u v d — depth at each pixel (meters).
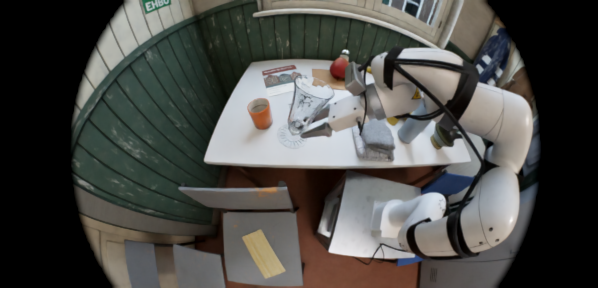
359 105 0.249
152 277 0.195
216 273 0.441
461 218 0.083
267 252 0.530
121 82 0.155
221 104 1.052
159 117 0.429
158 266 0.345
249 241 0.549
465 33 0.291
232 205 0.451
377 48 0.718
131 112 0.249
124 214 0.183
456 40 0.396
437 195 0.224
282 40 0.720
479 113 0.074
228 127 0.525
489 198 0.052
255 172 1.208
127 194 0.225
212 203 0.435
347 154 0.474
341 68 0.614
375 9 0.517
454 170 0.850
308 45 0.758
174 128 0.551
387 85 0.185
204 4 0.370
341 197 0.505
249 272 0.474
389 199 0.486
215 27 0.547
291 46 0.764
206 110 0.852
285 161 0.457
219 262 0.478
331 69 0.644
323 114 0.343
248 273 0.470
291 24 0.621
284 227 0.604
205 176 0.867
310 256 0.876
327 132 0.292
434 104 0.134
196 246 0.815
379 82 0.195
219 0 0.384
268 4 0.535
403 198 0.484
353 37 0.678
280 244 0.561
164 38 0.292
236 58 0.802
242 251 0.527
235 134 0.508
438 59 0.092
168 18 0.240
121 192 0.194
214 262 0.472
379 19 0.577
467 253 0.059
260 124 0.486
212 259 0.479
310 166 0.457
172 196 0.517
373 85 0.220
